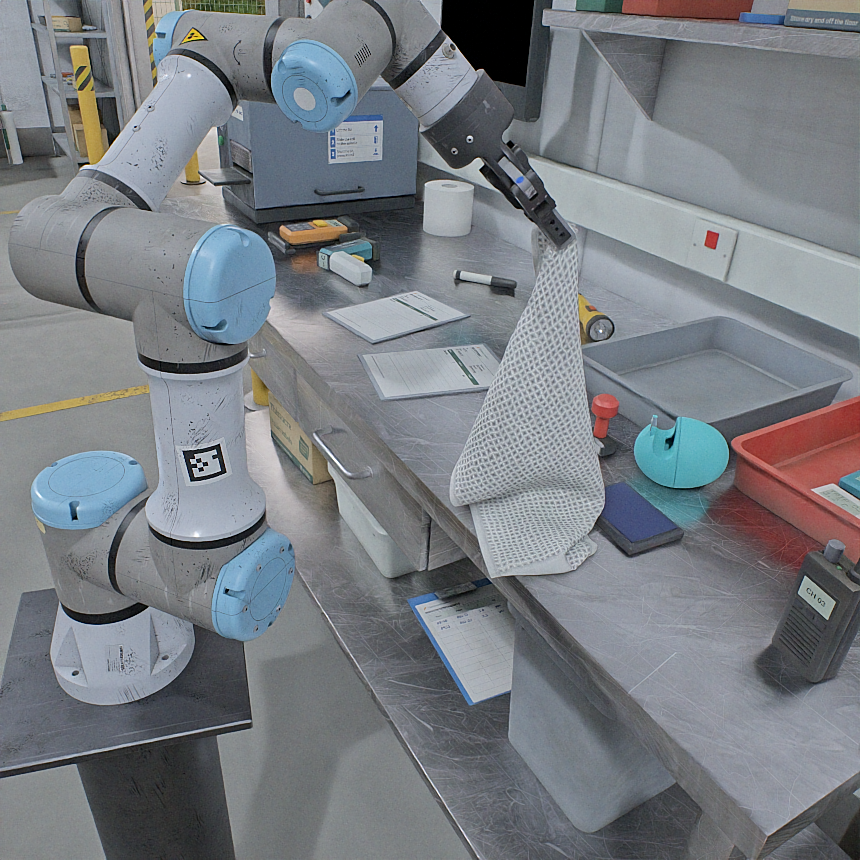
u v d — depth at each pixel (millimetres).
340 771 1593
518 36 1453
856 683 678
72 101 6230
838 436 1039
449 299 1465
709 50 1254
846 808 1352
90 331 3469
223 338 472
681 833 1277
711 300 1367
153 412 521
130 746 638
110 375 3101
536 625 766
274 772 1584
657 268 1462
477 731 1437
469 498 851
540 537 816
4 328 3457
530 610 770
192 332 474
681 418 912
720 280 1272
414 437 1014
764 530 869
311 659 1853
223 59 571
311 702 1742
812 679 671
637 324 1397
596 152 1534
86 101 5228
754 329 1243
